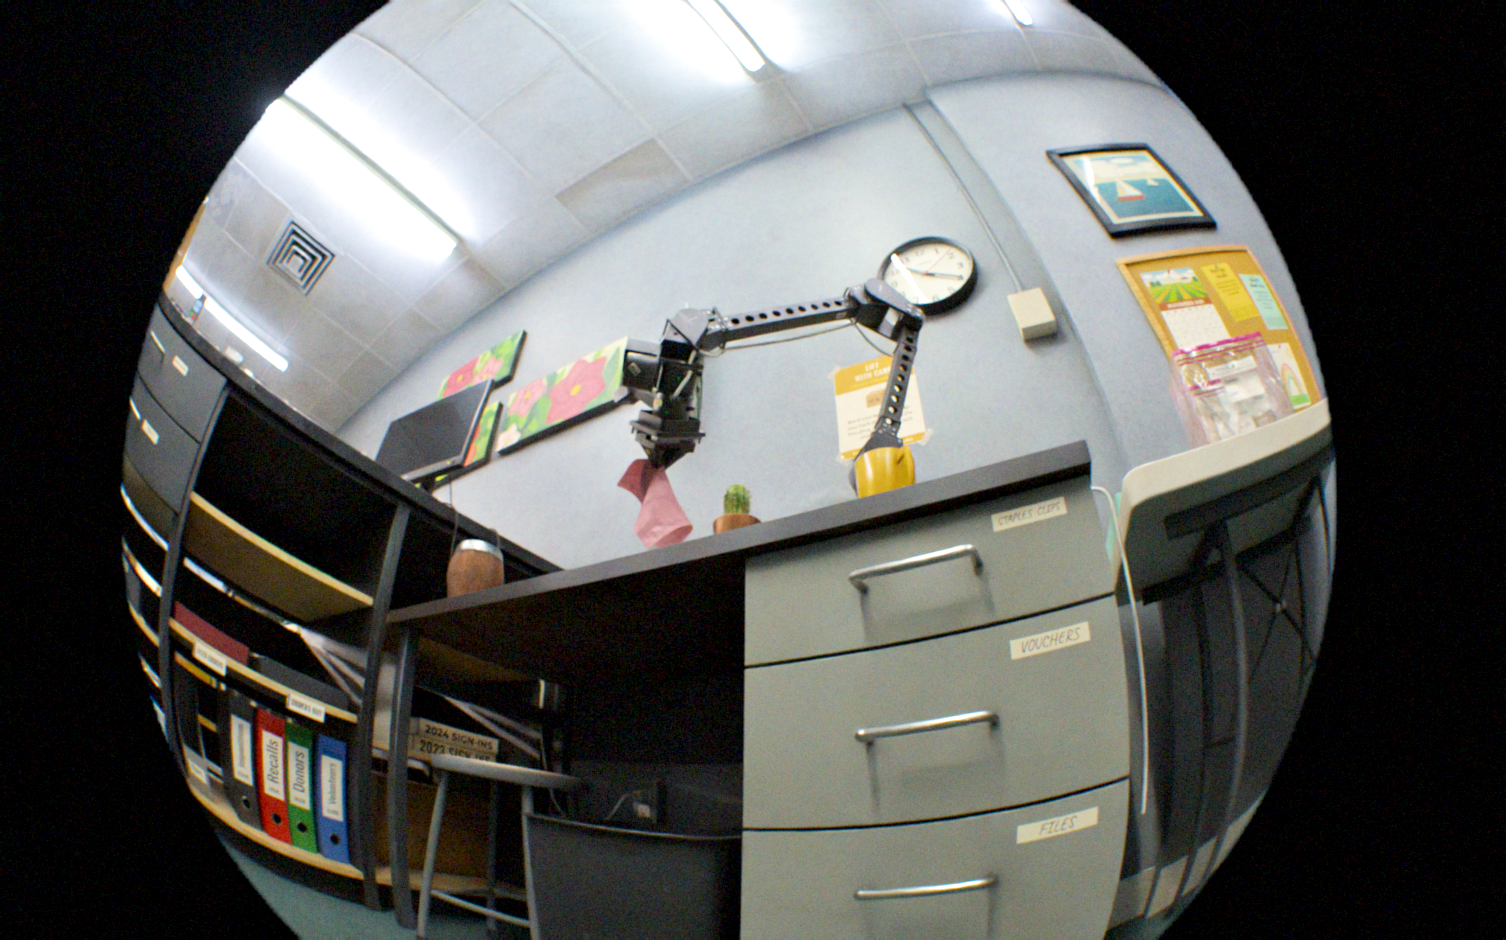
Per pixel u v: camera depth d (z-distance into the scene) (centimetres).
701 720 128.0
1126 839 71.4
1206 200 97.8
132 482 57.9
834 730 58.5
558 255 283.9
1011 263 140.1
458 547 121.1
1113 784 40.1
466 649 124.3
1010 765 47.2
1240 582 72.9
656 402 91.9
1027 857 41.5
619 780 136.6
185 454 68.7
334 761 95.3
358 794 92.9
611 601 89.8
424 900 77.2
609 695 143.9
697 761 123.9
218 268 222.5
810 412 154.8
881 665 59.0
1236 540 65.1
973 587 57.3
